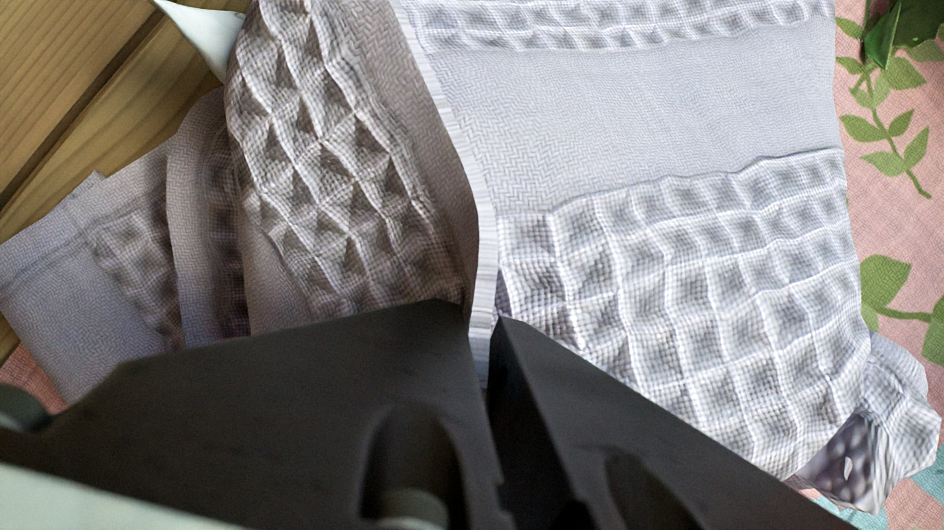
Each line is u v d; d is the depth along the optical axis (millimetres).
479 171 99
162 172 165
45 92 167
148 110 168
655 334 109
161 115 169
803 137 137
